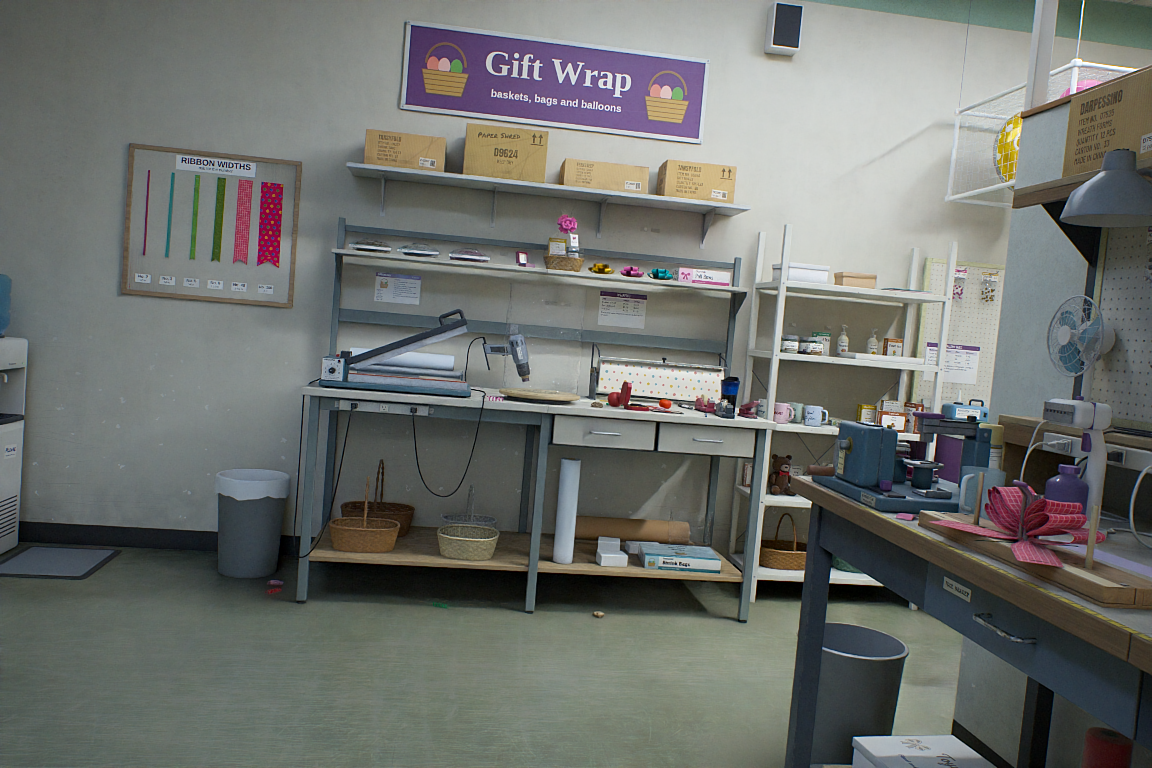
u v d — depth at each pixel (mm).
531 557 3913
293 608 3733
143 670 2991
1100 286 2340
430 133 4461
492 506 4632
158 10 4261
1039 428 2232
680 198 4362
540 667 3321
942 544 1632
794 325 4770
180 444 4413
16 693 2744
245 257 4377
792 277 4396
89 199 4280
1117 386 2258
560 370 4628
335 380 3760
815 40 4678
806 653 2313
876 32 4716
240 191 4355
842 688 2543
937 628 4235
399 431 4544
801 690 2318
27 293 4274
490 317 4563
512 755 2623
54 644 3143
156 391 4381
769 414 4340
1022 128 2798
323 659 3218
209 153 4322
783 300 4309
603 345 4647
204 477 4438
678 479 4749
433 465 4579
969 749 2233
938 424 2105
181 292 4354
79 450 4354
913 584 1826
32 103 4219
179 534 4439
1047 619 1330
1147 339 2173
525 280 4572
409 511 4579
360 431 4520
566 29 4510
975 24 4782
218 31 4301
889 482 1973
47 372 4311
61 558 4121
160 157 4298
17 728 2530
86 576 3904
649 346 4626
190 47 4290
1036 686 2411
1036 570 1433
